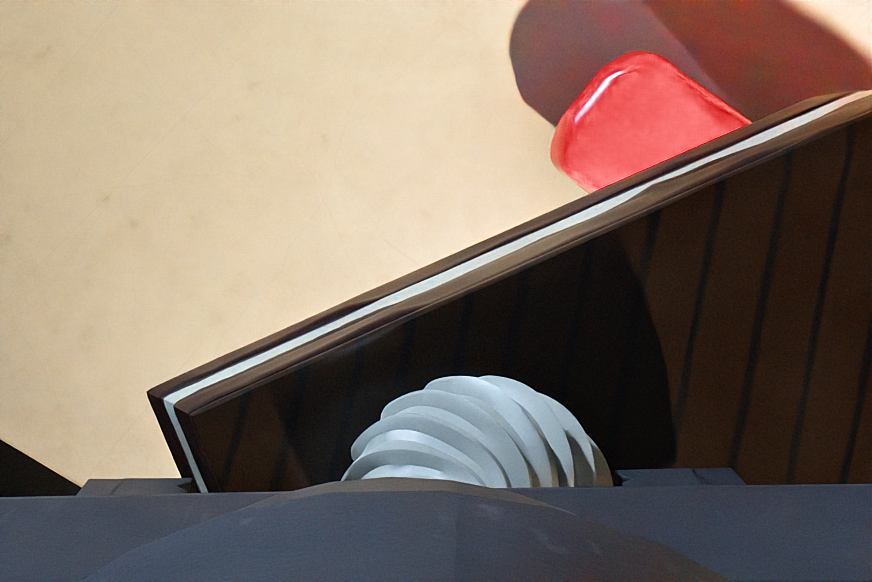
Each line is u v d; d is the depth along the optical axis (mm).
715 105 464
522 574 93
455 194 502
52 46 494
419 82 498
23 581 166
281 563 96
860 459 247
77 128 496
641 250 246
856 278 249
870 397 248
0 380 504
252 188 500
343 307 270
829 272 249
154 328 504
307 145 499
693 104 464
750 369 247
